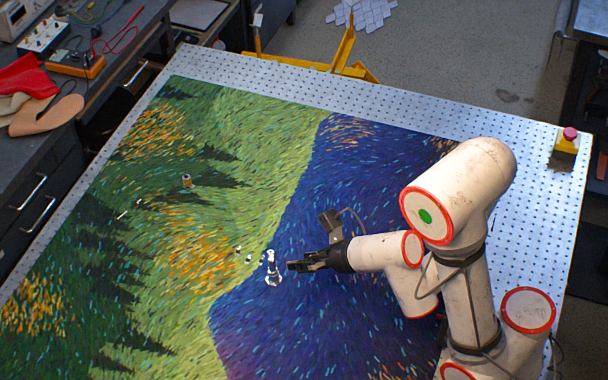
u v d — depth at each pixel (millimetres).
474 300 1399
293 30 4039
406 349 1761
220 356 1758
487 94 3678
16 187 2160
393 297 1857
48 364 1745
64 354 1763
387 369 1728
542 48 3914
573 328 2806
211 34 3196
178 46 3085
